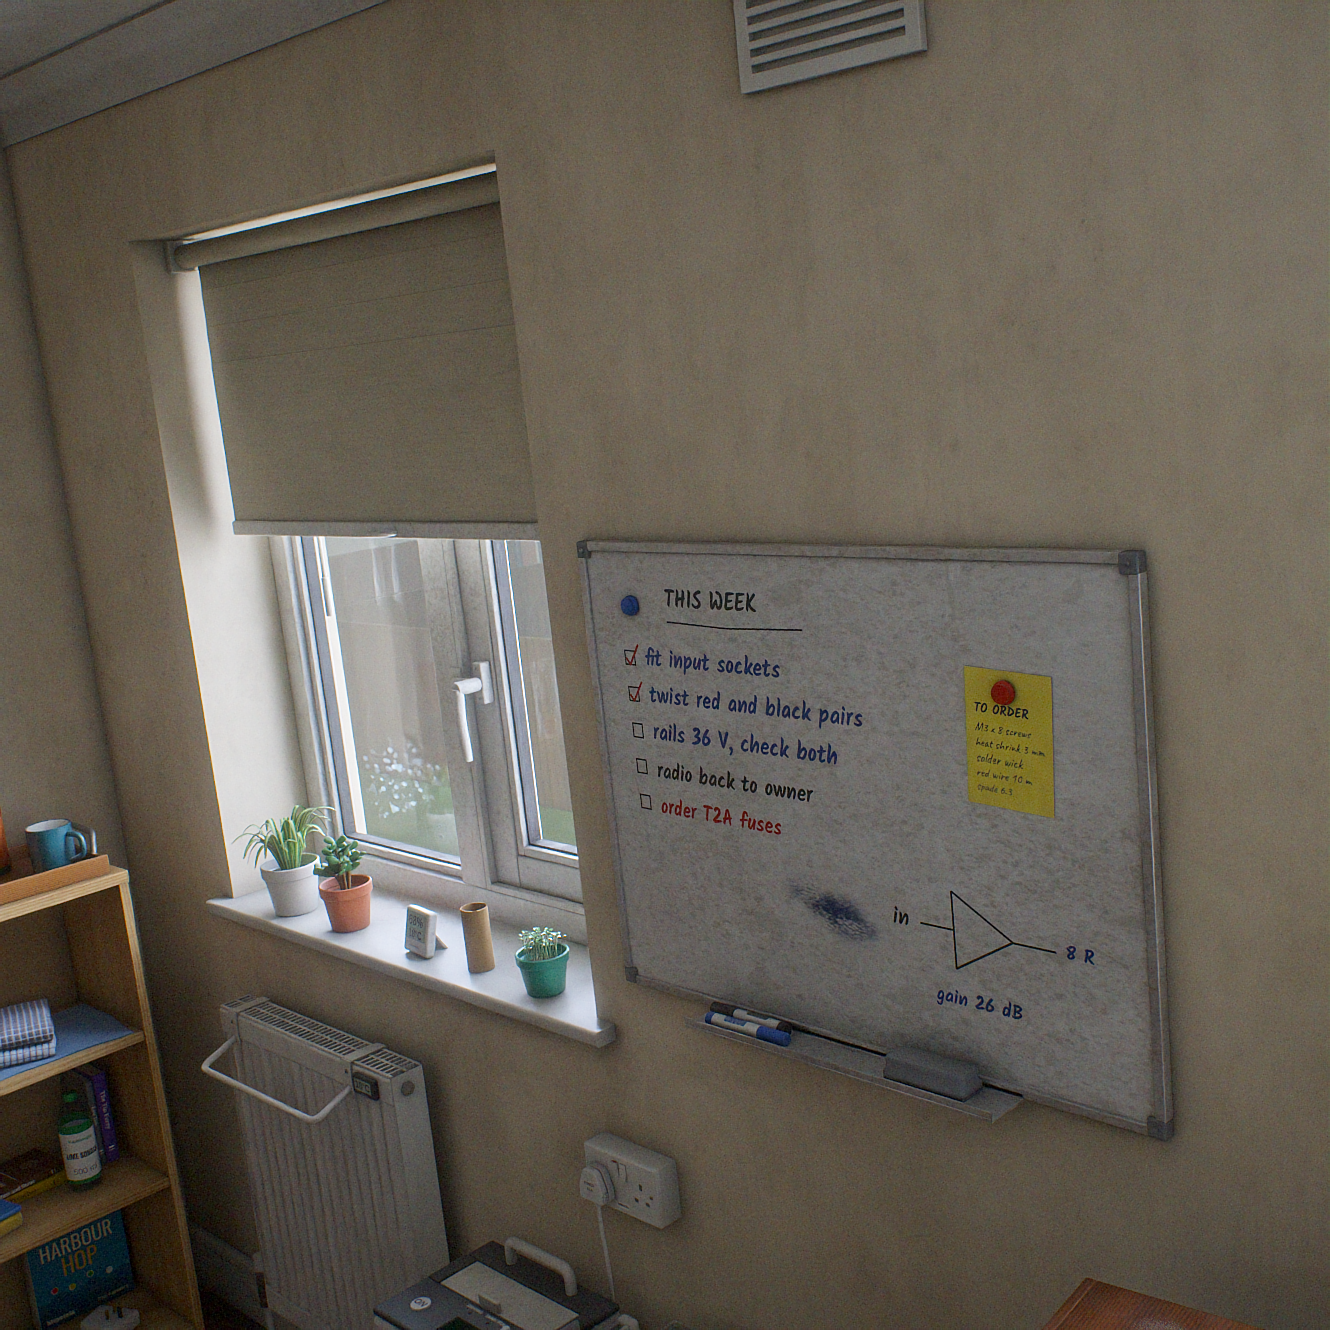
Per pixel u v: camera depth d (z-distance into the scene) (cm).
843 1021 194.5
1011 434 162.7
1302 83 135.7
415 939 261.9
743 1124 213.1
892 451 173.5
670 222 189.4
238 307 279.4
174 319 286.3
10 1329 318.3
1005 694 166.6
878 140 166.7
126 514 300.7
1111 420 154.5
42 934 317.8
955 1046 182.8
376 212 240.1
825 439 179.7
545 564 218.2
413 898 291.0
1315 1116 154.4
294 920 285.8
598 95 193.4
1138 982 163.9
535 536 234.0
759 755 195.3
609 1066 231.0
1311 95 135.4
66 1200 304.6
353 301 255.4
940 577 171.0
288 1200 290.1
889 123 165.3
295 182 241.0
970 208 160.7
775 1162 210.1
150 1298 326.2
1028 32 152.4
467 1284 240.4
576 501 211.2
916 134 163.3
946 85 159.8
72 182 289.3
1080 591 159.4
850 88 167.8
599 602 210.2
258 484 286.2
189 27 247.0
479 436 239.7
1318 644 144.7
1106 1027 167.8
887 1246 198.8
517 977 248.7
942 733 175.0
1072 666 161.8
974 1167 186.1
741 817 199.7
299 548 298.8
